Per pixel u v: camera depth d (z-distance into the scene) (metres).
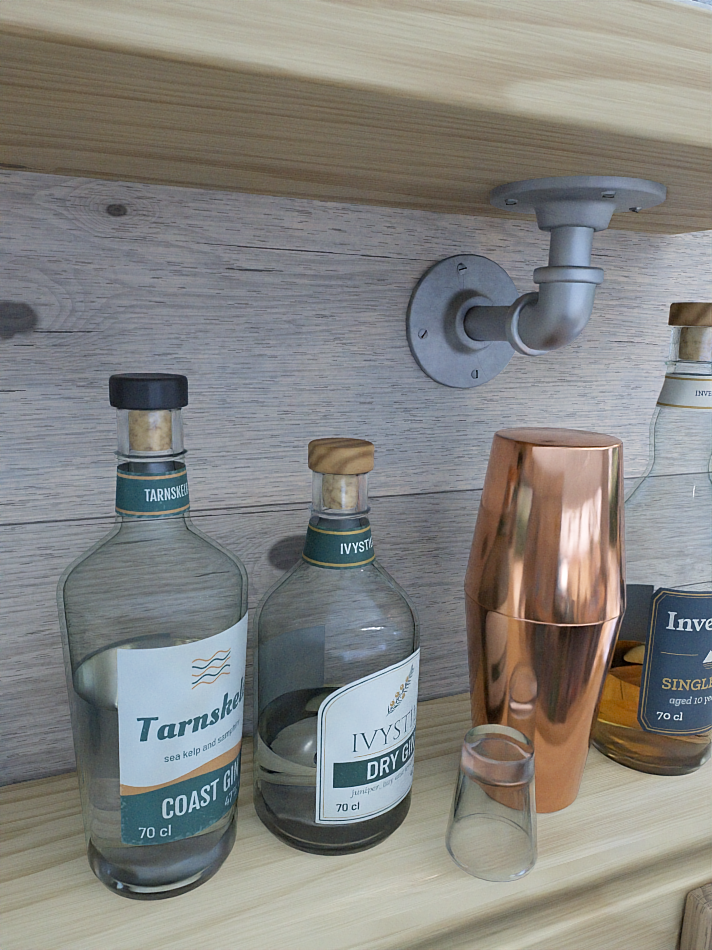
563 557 0.354
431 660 0.512
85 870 0.348
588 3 0.231
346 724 0.342
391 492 0.470
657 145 0.263
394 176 0.333
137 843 0.319
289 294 0.415
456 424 0.478
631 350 0.523
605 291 0.503
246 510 0.433
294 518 0.447
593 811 0.402
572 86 0.235
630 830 0.387
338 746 0.345
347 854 0.363
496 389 0.485
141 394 0.298
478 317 0.430
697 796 0.417
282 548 0.448
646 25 0.241
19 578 0.391
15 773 0.412
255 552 0.441
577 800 0.411
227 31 0.191
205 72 0.199
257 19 0.194
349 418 0.447
